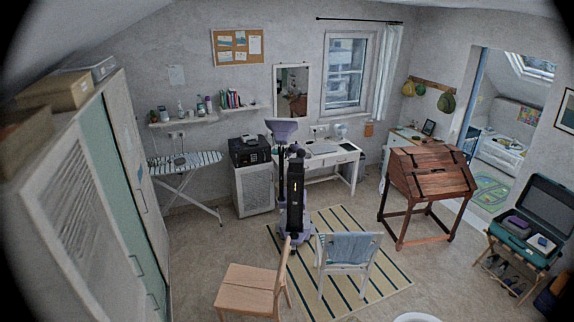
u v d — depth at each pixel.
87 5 0.639
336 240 1.896
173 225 3.190
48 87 0.988
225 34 2.663
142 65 2.501
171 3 2.359
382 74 3.527
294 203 2.609
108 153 1.500
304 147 3.450
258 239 3.019
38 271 0.625
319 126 3.597
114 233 1.176
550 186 2.258
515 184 2.638
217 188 3.455
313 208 3.519
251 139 3.047
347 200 3.681
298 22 2.904
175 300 2.310
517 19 2.287
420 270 2.634
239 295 1.919
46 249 0.613
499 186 3.979
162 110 2.639
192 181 3.272
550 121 2.206
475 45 2.860
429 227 3.201
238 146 2.883
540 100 4.045
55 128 0.866
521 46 2.322
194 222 3.248
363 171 3.996
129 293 1.165
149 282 1.831
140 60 2.474
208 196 3.456
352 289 2.452
